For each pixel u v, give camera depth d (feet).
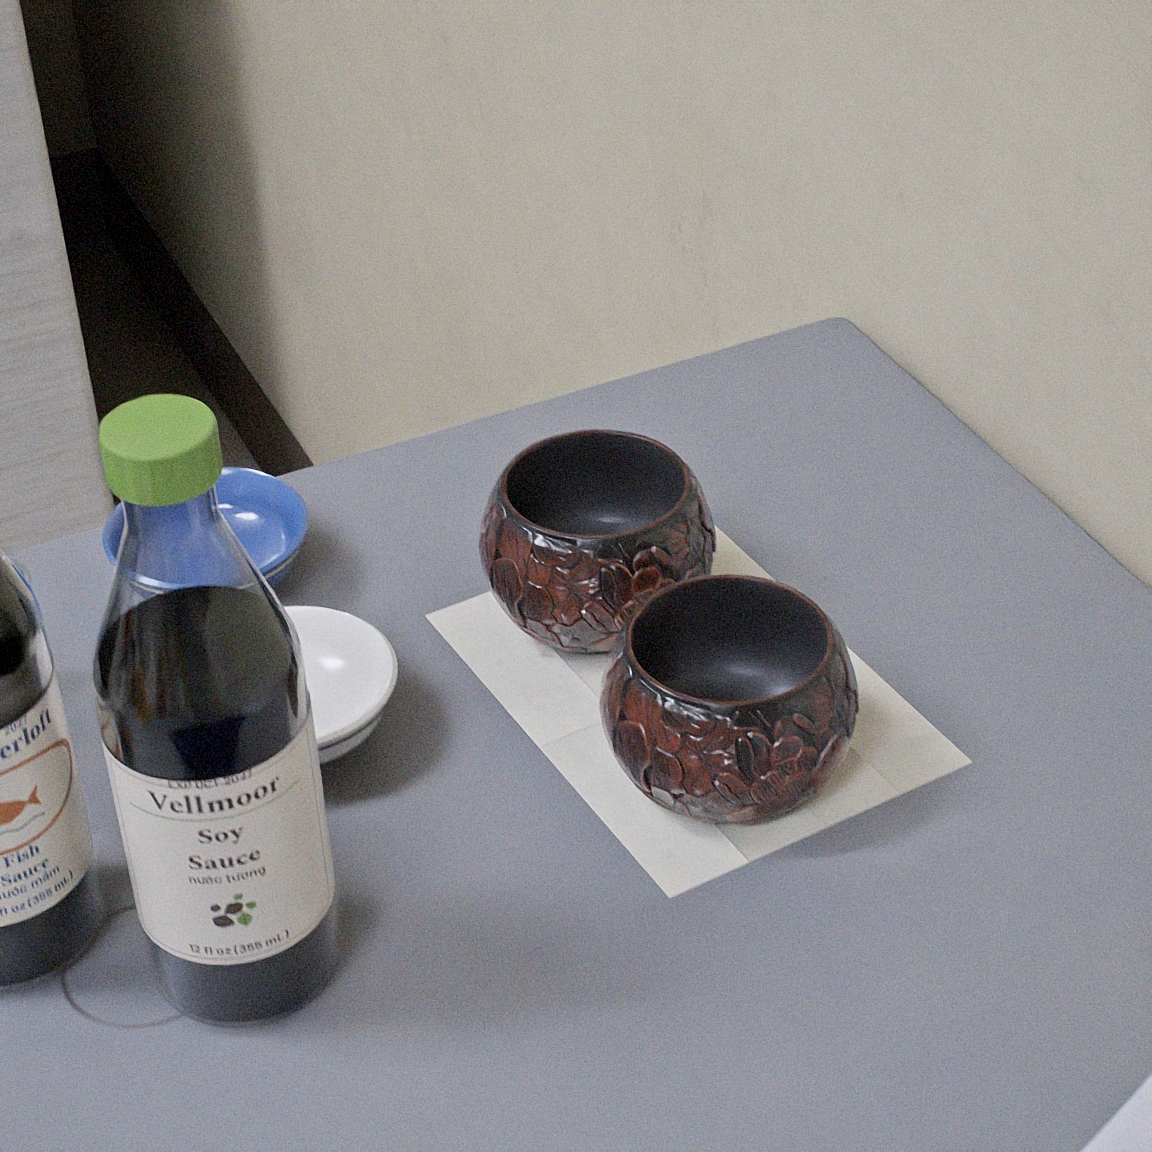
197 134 7.092
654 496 2.992
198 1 6.616
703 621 2.752
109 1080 2.384
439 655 2.907
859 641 2.898
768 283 3.763
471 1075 2.372
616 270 4.337
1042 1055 2.366
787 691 2.523
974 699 2.804
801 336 3.467
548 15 4.285
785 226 3.649
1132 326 2.864
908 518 3.098
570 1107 2.335
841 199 3.456
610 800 2.686
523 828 2.656
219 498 3.091
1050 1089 2.331
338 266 6.071
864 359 3.411
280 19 5.906
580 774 2.723
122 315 8.305
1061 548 3.034
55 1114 2.352
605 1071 2.370
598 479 3.005
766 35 3.524
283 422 7.116
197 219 7.426
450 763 2.747
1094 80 2.790
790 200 3.608
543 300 4.741
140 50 7.480
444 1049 2.401
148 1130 2.331
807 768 2.554
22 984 2.494
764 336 3.476
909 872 2.578
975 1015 2.411
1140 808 2.645
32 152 5.959
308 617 2.840
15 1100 2.368
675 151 3.945
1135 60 2.705
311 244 6.253
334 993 2.467
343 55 5.506
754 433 3.269
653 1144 2.295
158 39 7.205
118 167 8.351
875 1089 2.339
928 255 3.269
